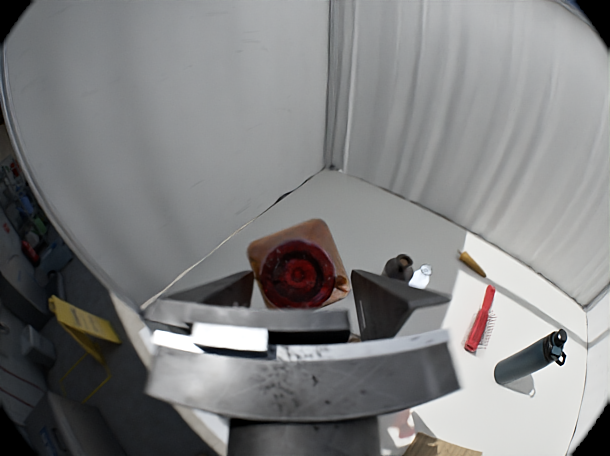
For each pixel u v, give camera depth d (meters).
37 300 0.952
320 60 0.619
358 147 0.833
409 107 0.610
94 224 0.317
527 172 0.426
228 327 0.059
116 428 0.624
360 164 0.877
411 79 0.547
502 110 0.398
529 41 0.199
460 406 0.295
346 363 0.054
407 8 0.384
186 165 0.455
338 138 0.870
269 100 0.559
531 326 0.383
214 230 0.620
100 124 0.252
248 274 0.149
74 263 1.588
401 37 0.466
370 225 0.717
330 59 0.640
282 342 0.065
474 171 0.574
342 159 0.926
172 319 0.063
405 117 0.643
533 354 0.222
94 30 0.135
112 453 0.403
